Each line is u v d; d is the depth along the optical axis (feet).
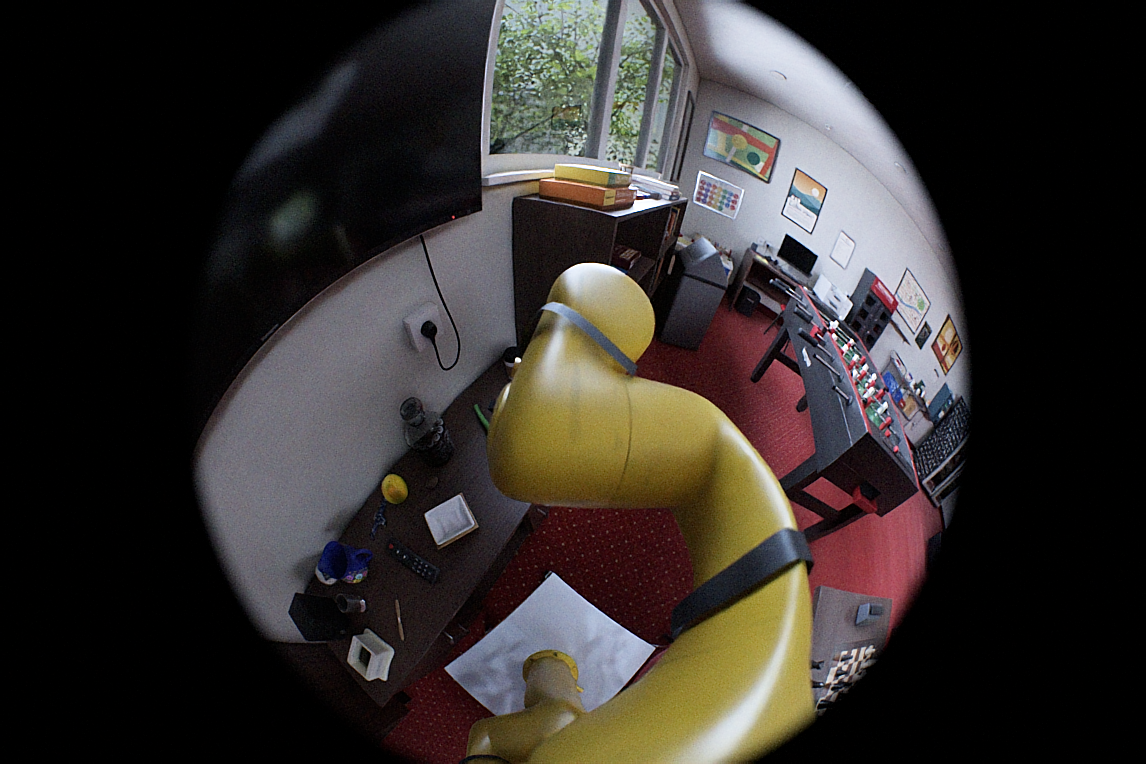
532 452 0.316
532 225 2.019
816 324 3.056
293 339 0.752
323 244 0.617
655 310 7.569
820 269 6.309
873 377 2.416
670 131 4.926
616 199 1.807
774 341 5.123
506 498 1.959
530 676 0.844
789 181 5.076
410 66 0.336
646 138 3.949
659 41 1.773
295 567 0.751
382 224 0.879
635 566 3.112
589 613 1.389
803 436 4.966
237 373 0.326
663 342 6.542
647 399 0.388
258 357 0.524
